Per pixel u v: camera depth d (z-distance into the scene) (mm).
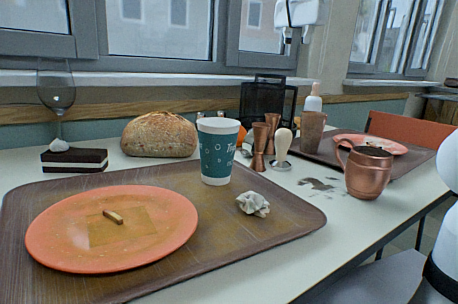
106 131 907
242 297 332
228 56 1189
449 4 2421
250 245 421
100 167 621
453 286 445
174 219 451
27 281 326
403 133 1389
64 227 412
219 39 1164
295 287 353
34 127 782
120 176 596
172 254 389
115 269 328
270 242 417
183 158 757
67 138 841
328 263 400
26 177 583
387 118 1448
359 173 577
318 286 366
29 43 771
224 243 421
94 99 865
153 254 359
